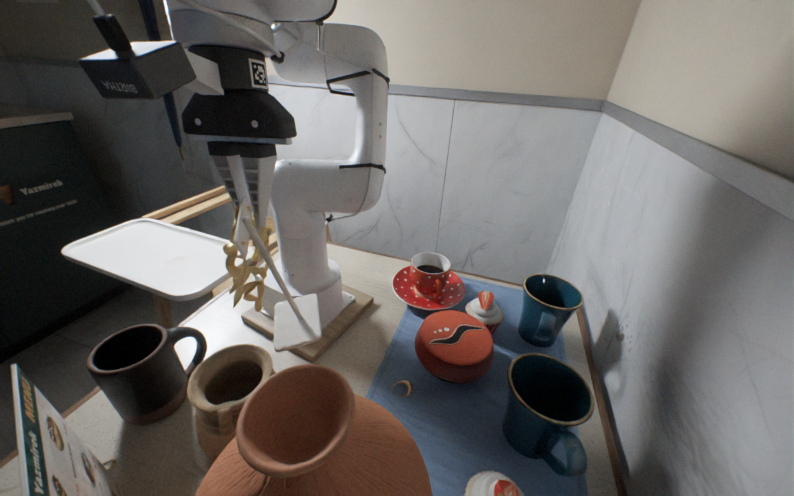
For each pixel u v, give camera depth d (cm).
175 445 40.1
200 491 25.9
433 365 46.7
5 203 120.7
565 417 39.6
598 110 84.8
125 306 166.0
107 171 164.1
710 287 33.4
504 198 104.7
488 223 110.7
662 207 45.8
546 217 103.3
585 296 68.8
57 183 133.9
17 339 131.8
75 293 147.9
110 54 19.3
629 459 41.0
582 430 44.1
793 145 27.3
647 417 39.2
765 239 28.1
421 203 115.3
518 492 32.5
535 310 52.7
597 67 81.2
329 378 22.4
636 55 68.8
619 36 77.1
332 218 53.4
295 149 121.6
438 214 115.2
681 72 48.5
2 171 118.3
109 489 31.9
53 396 122.3
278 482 20.4
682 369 34.9
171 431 41.5
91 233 149.2
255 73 26.6
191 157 140.7
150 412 40.5
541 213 103.2
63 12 126.0
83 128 154.4
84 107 147.4
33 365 133.6
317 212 52.0
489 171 102.2
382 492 23.1
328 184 44.9
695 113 42.6
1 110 127.9
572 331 60.4
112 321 156.6
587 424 44.8
